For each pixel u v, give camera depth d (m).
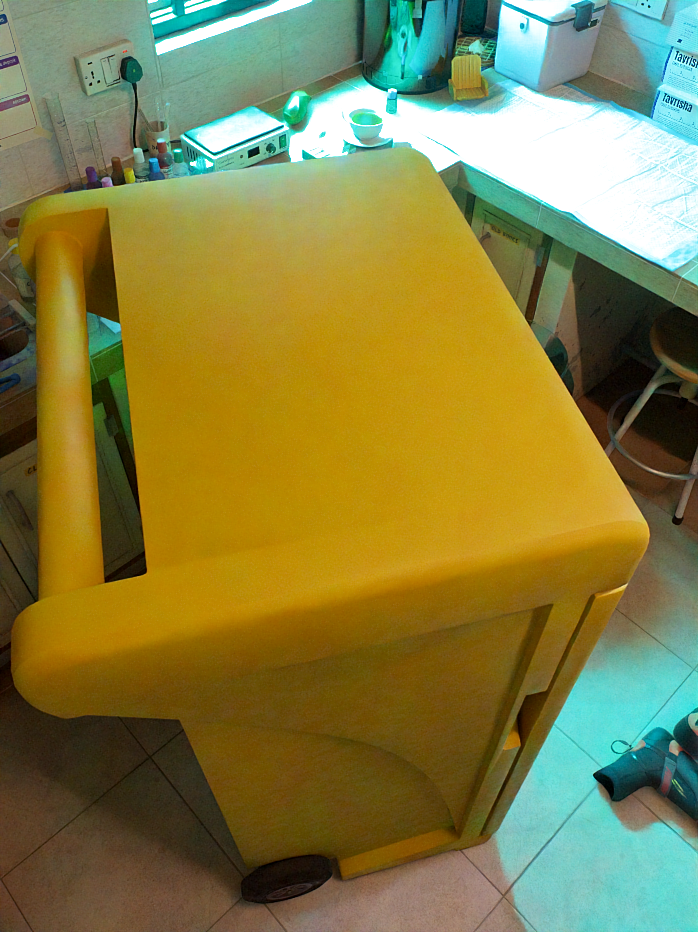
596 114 2.261
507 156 2.110
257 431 0.919
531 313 2.284
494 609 0.896
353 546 0.818
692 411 2.752
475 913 1.763
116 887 1.785
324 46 2.333
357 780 1.356
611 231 1.905
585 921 1.757
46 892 1.776
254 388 0.963
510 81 2.386
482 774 1.426
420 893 1.787
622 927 1.750
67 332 1.077
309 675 0.944
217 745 1.084
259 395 0.955
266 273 1.104
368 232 1.164
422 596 0.828
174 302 1.065
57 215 1.198
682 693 2.098
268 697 0.962
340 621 0.825
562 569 0.862
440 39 2.233
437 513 0.845
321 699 1.007
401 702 1.083
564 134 2.190
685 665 2.149
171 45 2.016
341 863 1.754
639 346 2.883
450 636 0.959
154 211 1.199
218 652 0.810
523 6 2.230
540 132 2.193
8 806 1.891
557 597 0.913
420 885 1.797
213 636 0.782
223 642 0.797
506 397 0.952
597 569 0.883
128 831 1.860
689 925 1.755
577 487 0.866
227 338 1.020
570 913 1.766
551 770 1.965
